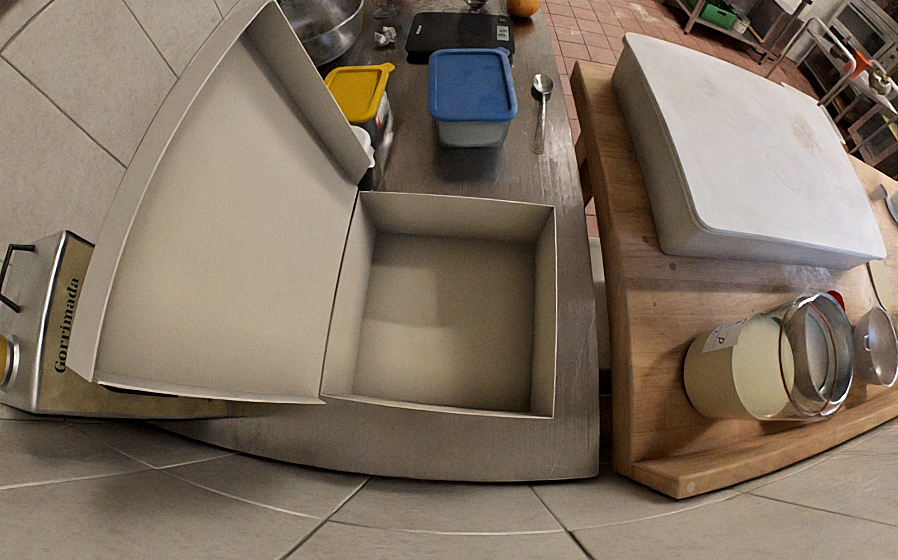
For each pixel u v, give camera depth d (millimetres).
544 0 2095
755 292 409
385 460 365
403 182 479
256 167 203
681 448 345
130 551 97
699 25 2183
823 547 92
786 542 116
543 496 327
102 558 79
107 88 269
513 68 565
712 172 351
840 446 245
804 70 2222
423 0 656
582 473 359
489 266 438
